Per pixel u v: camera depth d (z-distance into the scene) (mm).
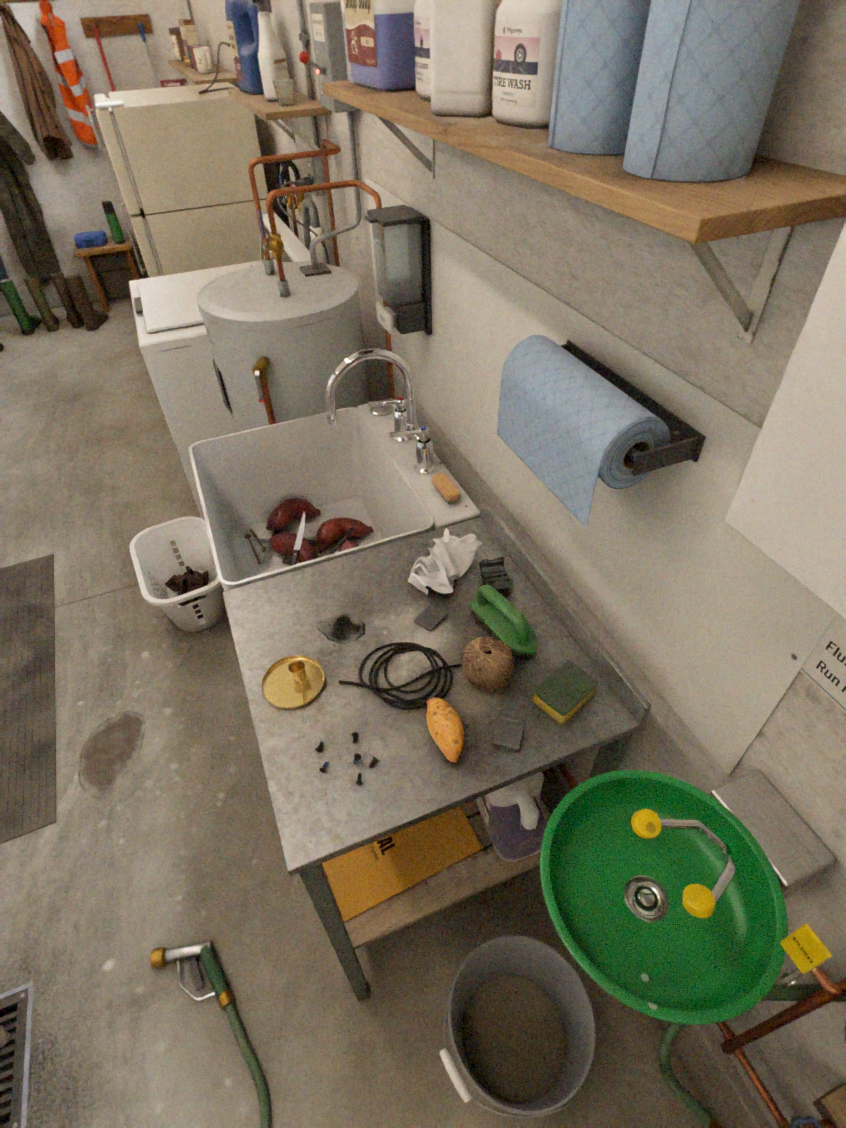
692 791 858
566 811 853
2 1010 1478
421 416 1846
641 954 778
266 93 1911
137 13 3946
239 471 1759
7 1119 1389
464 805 1542
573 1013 1291
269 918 1594
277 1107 1324
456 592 1223
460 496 1449
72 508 2902
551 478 917
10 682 2169
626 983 752
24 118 4060
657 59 514
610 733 985
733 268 686
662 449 780
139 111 2372
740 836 818
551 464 905
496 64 765
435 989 1470
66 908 1628
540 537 1320
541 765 950
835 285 438
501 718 1002
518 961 1373
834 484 483
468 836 1479
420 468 1518
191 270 2789
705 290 730
